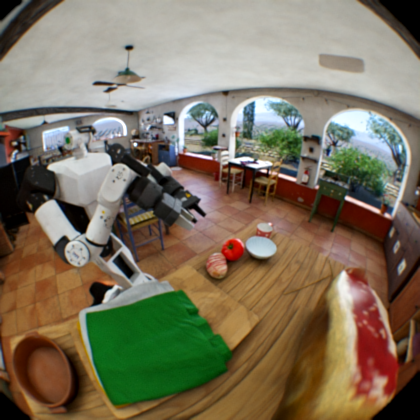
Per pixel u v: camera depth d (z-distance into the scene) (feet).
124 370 0.645
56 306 3.318
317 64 3.837
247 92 10.295
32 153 14.558
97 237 1.369
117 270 2.249
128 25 2.403
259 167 9.563
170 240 6.998
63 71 3.879
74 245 1.217
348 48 1.880
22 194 1.067
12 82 2.156
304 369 0.329
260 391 0.590
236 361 0.908
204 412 0.472
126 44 3.519
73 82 5.562
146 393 0.536
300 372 0.336
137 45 3.766
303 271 1.756
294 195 10.367
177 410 0.512
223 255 1.924
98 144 21.527
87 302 3.822
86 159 1.693
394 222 4.889
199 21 2.637
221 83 9.484
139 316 1.119
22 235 5.968
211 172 15.734
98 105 13.597
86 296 4.012
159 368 0.720
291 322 1.098
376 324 0.316
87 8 1.062
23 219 5.075
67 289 4.035
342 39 1.644
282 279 1.682
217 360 0.822
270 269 1.839
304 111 7.972
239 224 8.262
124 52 4.101
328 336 0.387
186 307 1.290
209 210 9.549
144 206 1.511
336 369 0.205
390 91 2.440
